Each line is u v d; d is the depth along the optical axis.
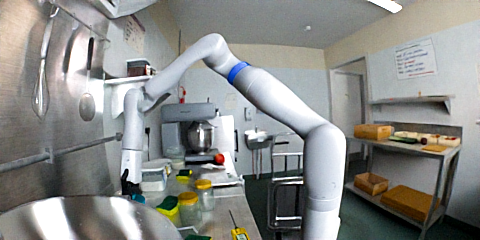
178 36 2.311
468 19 0.559
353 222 1.517
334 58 3.034
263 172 3.251
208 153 1.331
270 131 3.243
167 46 1.744
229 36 2.746
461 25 0.665
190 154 1.305
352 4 1.591
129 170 0.457
